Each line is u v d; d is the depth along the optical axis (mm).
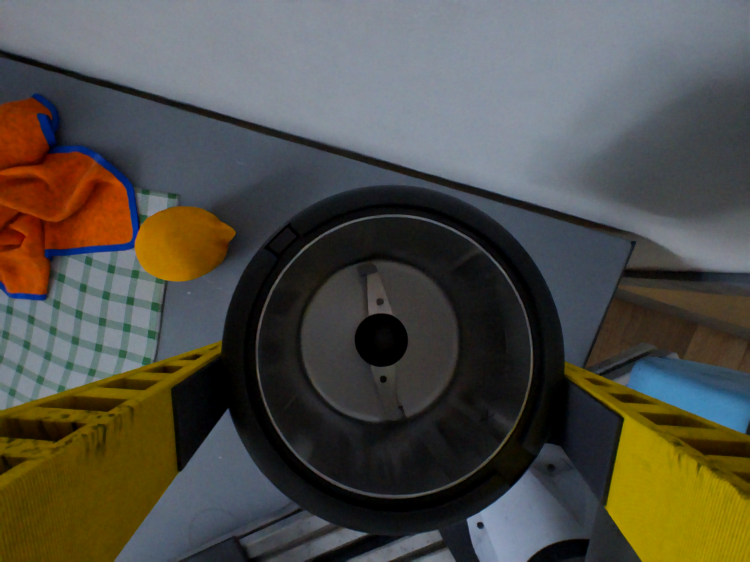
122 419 54
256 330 79
